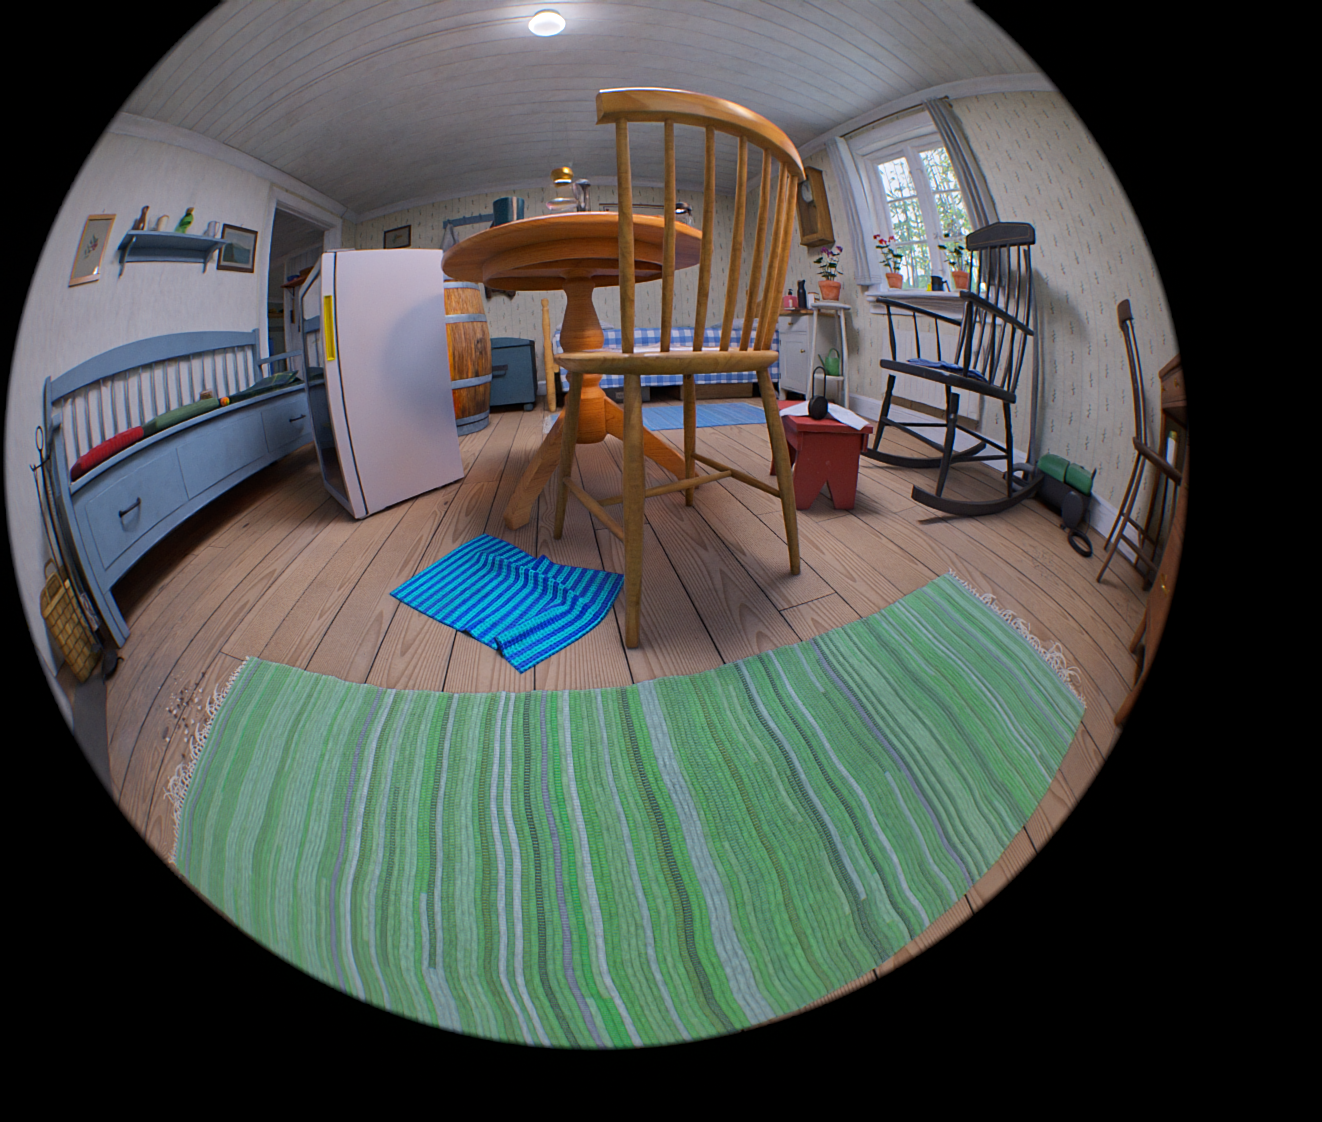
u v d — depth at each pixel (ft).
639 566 1.834
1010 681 0.673
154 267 1.588
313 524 3.363
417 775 1.017
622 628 2.024
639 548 1.828
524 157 7.671
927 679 1.098
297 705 1.185
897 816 0.476
